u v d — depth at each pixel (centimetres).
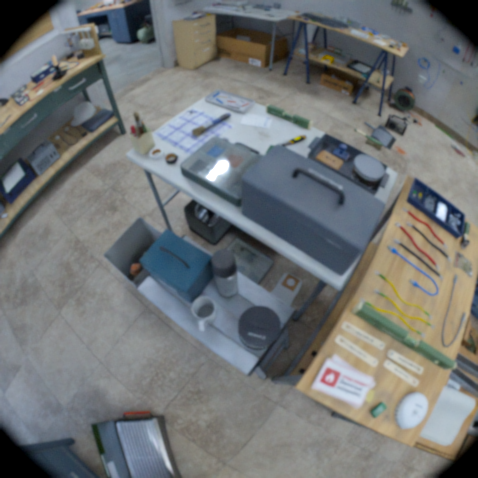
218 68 279.5
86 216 178.2
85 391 121.9
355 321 68.8
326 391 58.8
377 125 231.0
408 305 70.3
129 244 144.4
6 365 120.9
